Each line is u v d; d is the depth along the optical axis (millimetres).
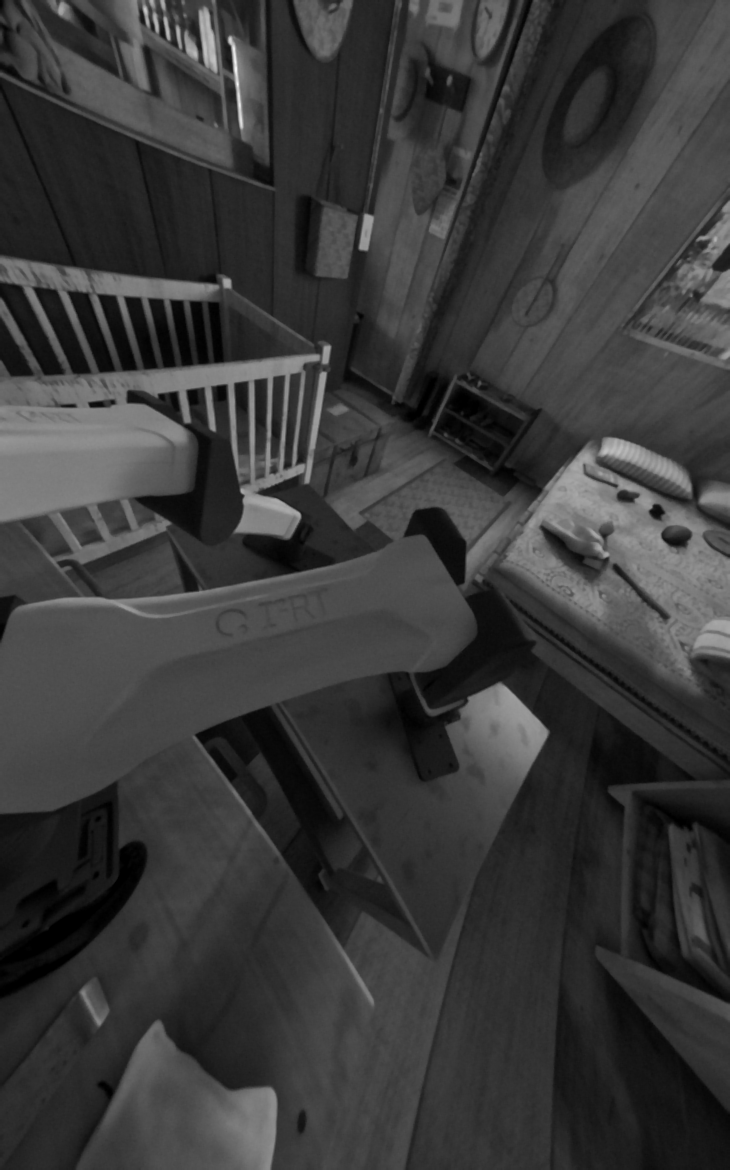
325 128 1411
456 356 2802
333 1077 298
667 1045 997
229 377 995
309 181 1462
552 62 1959
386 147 2517
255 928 327
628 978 985
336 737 498
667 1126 928
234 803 375
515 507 2566
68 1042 268
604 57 1864
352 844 863
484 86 2125
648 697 1127
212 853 348
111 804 251
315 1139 285
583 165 1995
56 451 196
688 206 1867
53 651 116
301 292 1716
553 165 2057
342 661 143
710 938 933
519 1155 838
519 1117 861
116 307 1223
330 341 2064
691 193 1851
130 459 236
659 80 1805
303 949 327
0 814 108
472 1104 849
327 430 1835
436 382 3007
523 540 1389
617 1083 934
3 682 109
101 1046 284
